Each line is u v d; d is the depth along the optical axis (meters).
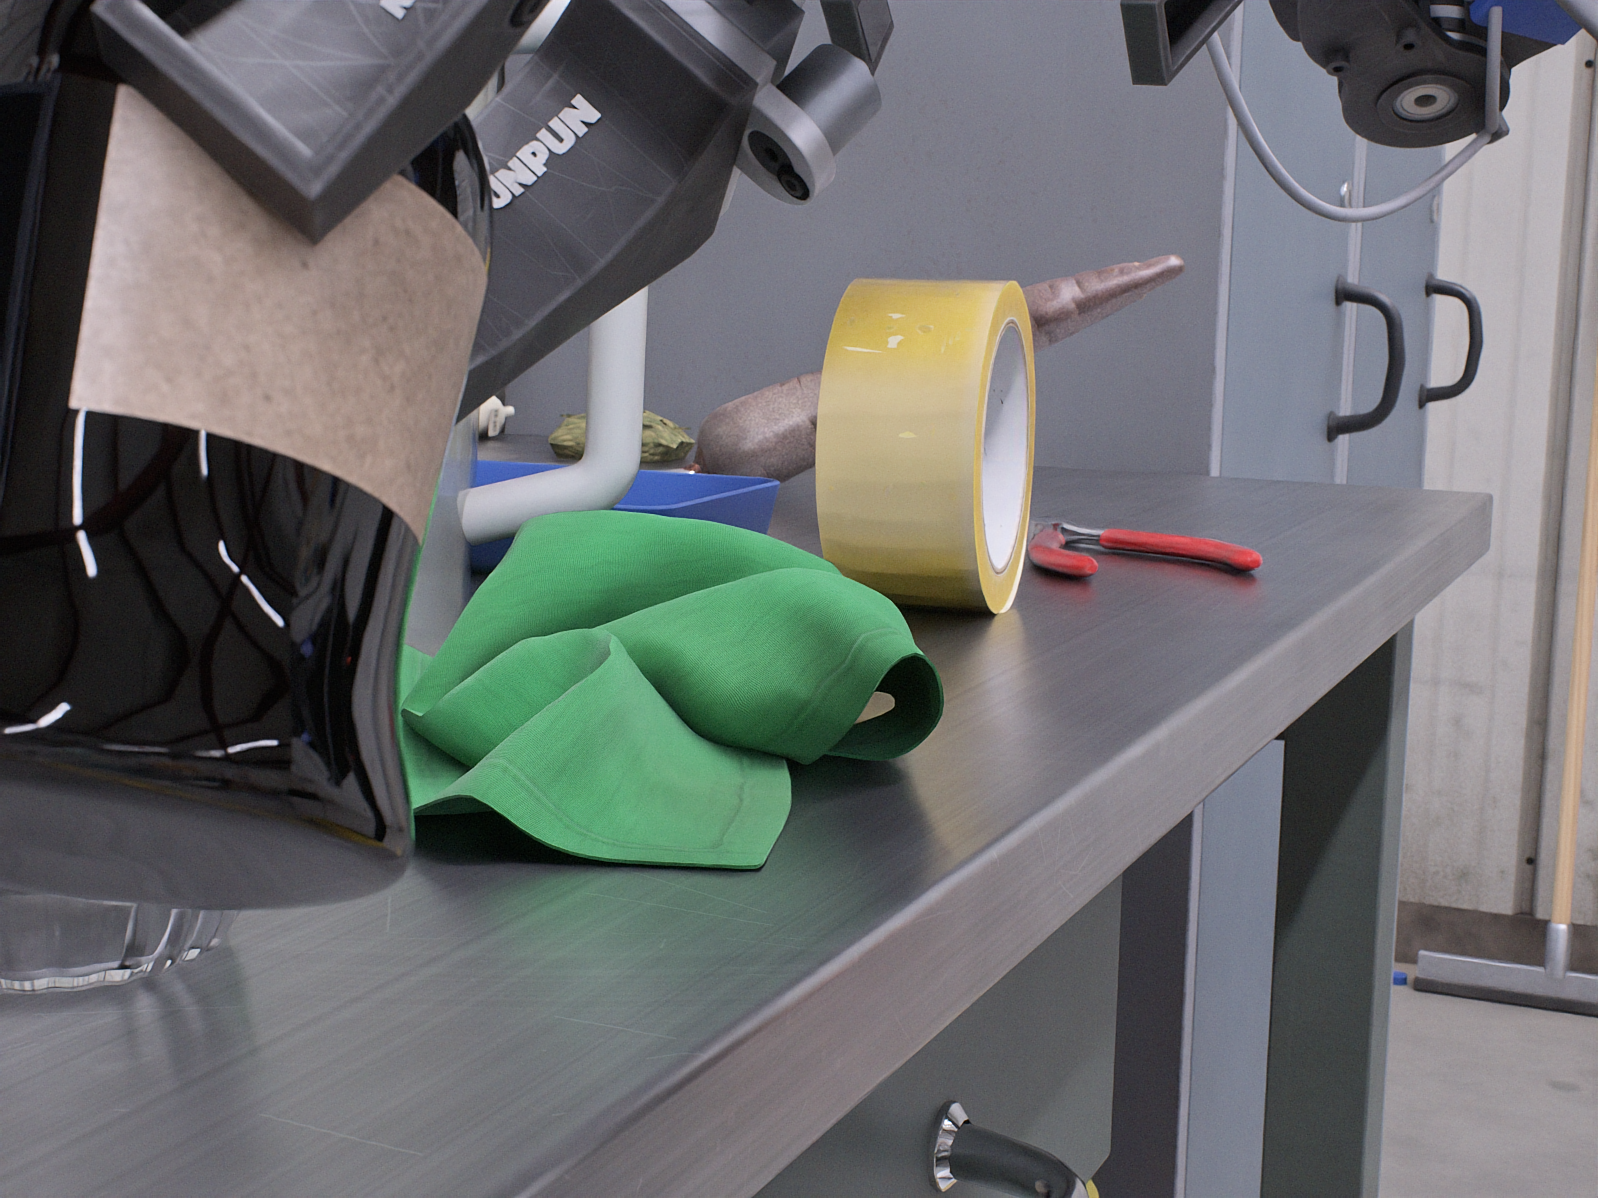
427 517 0.224
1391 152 1.645
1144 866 1.269
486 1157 0.288
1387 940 1.120
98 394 0.196
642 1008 0.345
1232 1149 1.420
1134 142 1.216
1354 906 1.095
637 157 0.291
